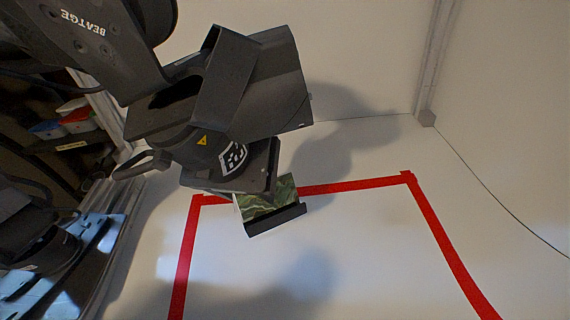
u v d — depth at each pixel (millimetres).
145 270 363
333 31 485
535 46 302
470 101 425
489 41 359
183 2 421
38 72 699
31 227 265
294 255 368
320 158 537
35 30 96
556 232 305
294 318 292
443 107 524
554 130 291
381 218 398
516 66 323
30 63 709
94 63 104
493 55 355
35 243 294
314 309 299
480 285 281
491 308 261
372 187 454
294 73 131
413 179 454
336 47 511
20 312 278
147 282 346
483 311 260
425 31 477
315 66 542
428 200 409
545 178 305
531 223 329
